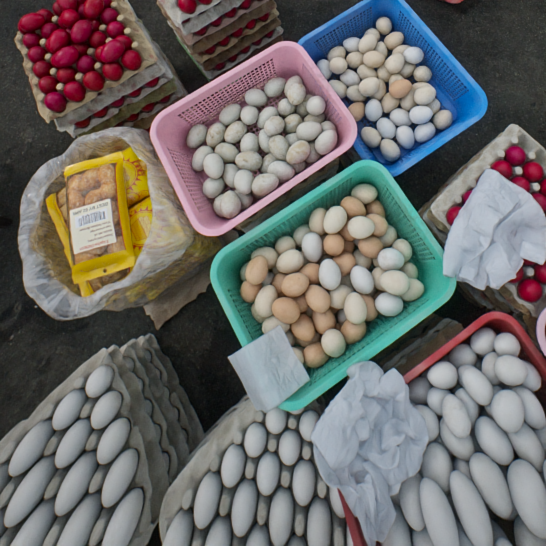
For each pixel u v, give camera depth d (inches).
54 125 56.96
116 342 45.34
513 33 62.49
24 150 55.38
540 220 32.91
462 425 27.60
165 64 45.93
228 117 40.71
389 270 34.22
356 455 27.88
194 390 43.32
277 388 29.27
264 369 29.80
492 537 26.44
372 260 36.52
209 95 39.67
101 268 32.52
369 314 33.03
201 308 46.89
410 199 52.04
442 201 37.06
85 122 41.82
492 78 59.25
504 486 27.11
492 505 26.82
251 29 53.44
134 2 66.00
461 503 26.56
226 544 30.11
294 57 41.47
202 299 47.32
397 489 26.83
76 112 40.79
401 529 27.40
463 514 26.47
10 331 46.16
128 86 42.15
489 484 26.90
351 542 29.82
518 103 57.51
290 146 39.22
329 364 31.70
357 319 31.75
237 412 35.18
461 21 63.56
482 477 27.03
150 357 41.68
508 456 27.74
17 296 47.55
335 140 37.90
